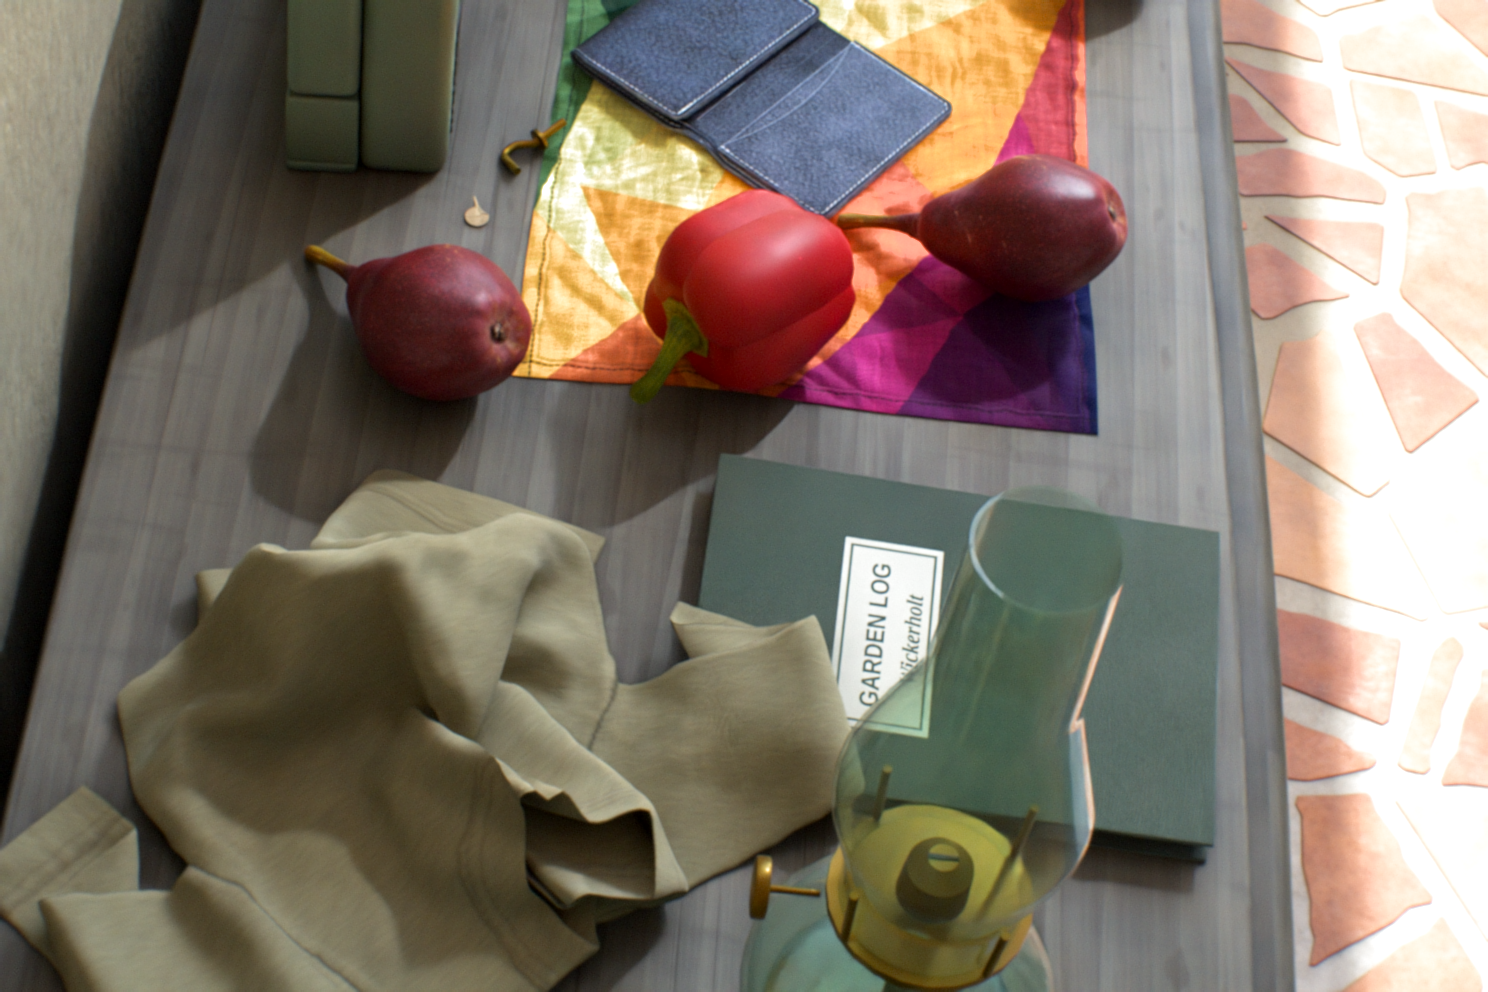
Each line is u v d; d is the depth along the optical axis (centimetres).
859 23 140.3
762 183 132.6
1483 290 250.6
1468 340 246.7
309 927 106.8
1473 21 272.6
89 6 118.5
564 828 109.5
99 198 127.0
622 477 121.8
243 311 125.1
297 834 109.0
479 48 136.5
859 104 136.1
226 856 107.0
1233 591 121.6
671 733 112.5
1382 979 206.6
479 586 111.7
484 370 119.0
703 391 125.1
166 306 124.8
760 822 111.1
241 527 118.0
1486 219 256.1
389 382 120.6
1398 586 229.3
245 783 110.1
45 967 104.6
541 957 106.5
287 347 124.1
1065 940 110.3
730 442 123.6
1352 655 224.5
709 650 114.4
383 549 109.1
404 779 109.1
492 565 112.5
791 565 118.3
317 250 126.5
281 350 124.0
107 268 131.4
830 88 136.6
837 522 119.9
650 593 118.3
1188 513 123.9
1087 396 127.2
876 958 92.7
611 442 122.9
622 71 135.0
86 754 110.5
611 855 109.0
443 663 109.3
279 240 127.8
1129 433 126.3
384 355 119.2
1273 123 260.7
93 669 113.0
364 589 109.0
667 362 122.0
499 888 107.3
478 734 111.8
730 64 135.9
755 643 114.1
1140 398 127.6
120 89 128.8
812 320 122.3
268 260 127.0
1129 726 115.2
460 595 110.9
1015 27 141.3
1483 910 211.1
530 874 107.9
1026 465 124.6
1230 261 134.4
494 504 119.9
